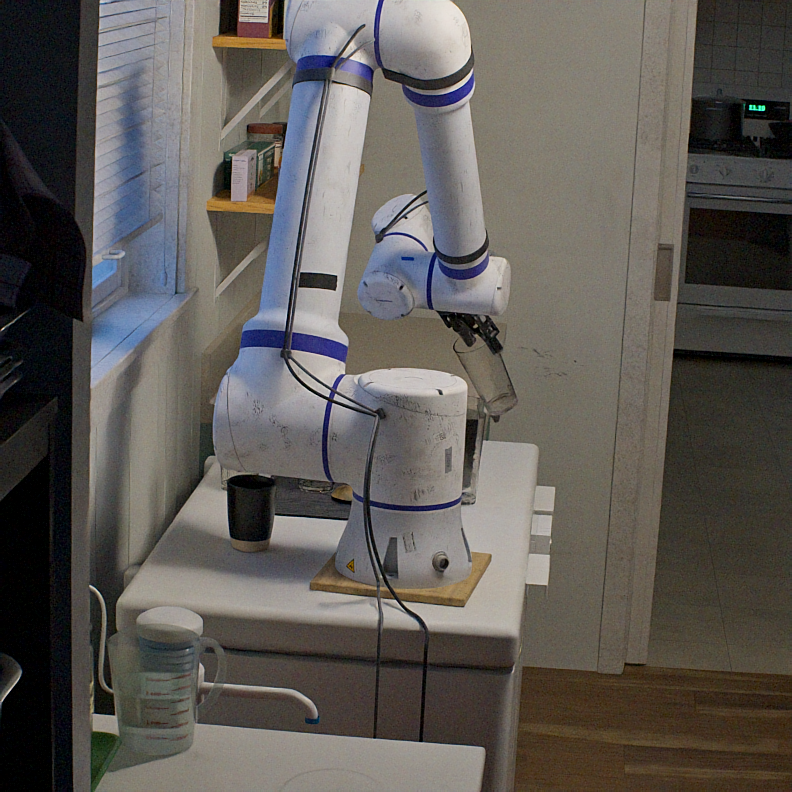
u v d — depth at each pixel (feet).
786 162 27.969
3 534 5.066
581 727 15.393
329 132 9.802
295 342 9.598
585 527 16.323
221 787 7.314
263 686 9.320
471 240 10.965
